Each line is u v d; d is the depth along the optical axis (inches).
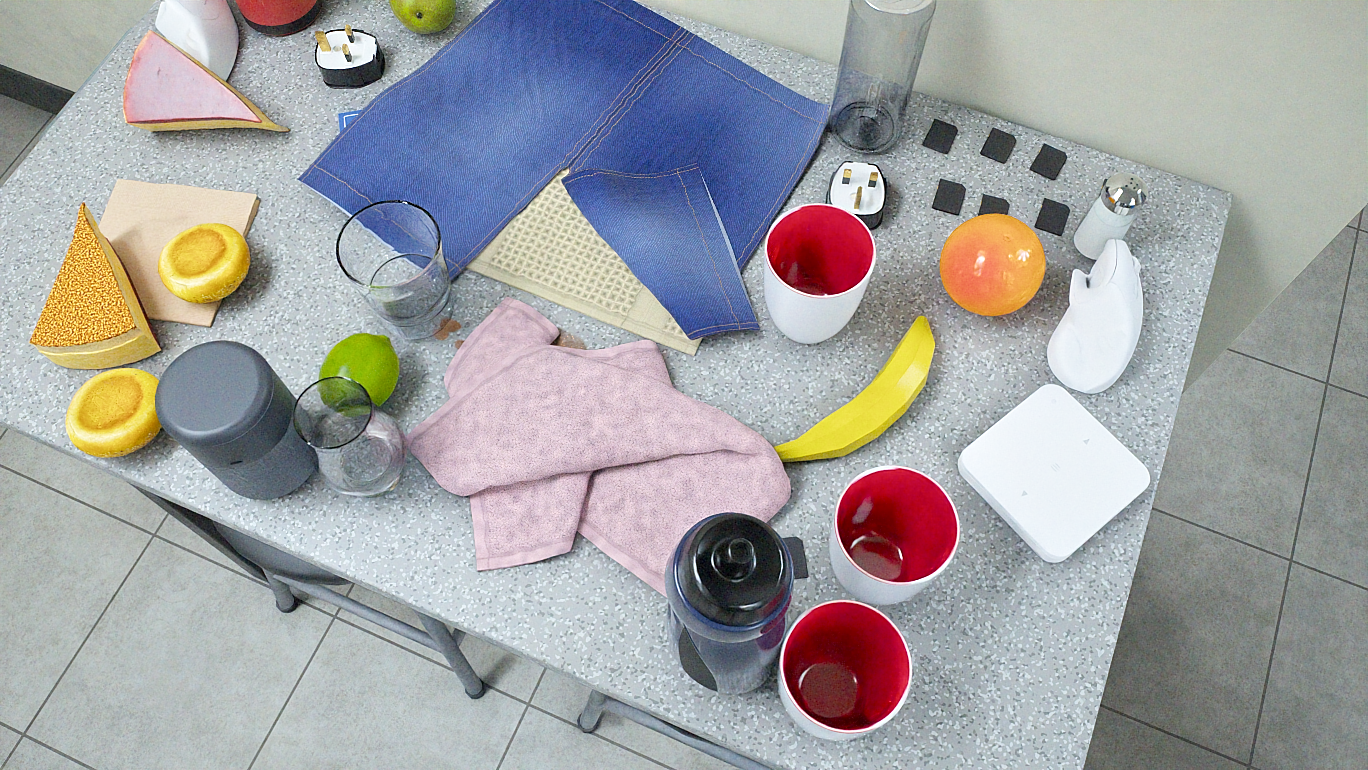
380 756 58.01
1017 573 32.17
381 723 58.73
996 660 31.11
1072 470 32.66
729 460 32.44
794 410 34.42
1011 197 37.73
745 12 40.78
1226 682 59.30
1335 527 62.91
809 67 40.20
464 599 31.96
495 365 33.65
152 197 37.76
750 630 23.51
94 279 34.39
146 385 33.50
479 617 31.74
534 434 32.36
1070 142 38.69
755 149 38.39
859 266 33.63
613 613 31.76
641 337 35.55
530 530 32.50
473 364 33.93
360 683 59.62
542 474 32.15
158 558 62.66
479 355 34.08
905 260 36.70
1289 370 67.13
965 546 32.52
